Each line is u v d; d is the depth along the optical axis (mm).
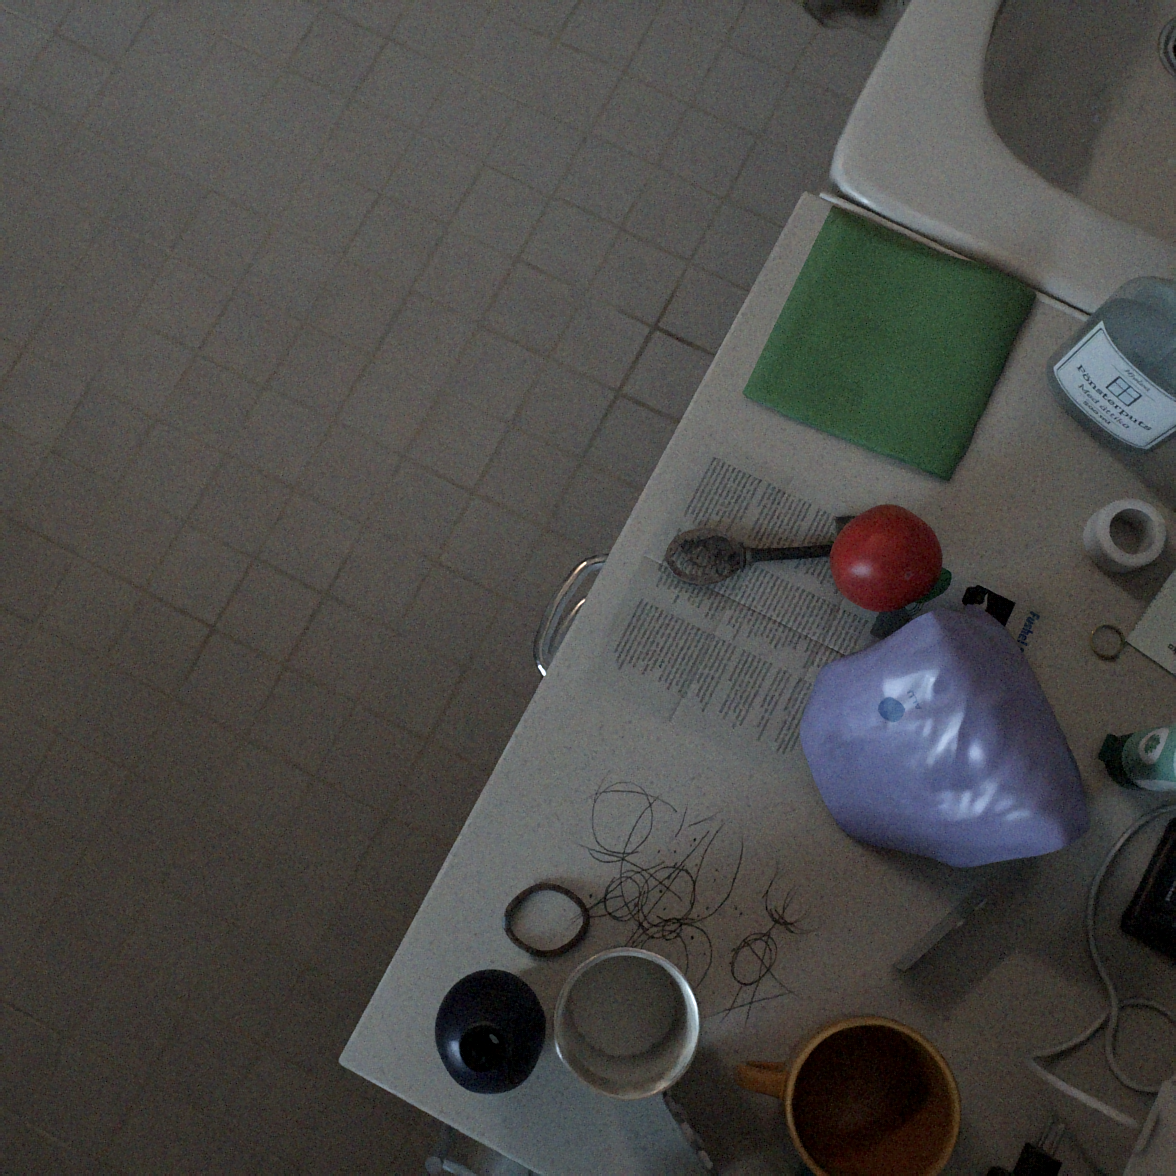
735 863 805
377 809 1660
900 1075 770
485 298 1778
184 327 1773
